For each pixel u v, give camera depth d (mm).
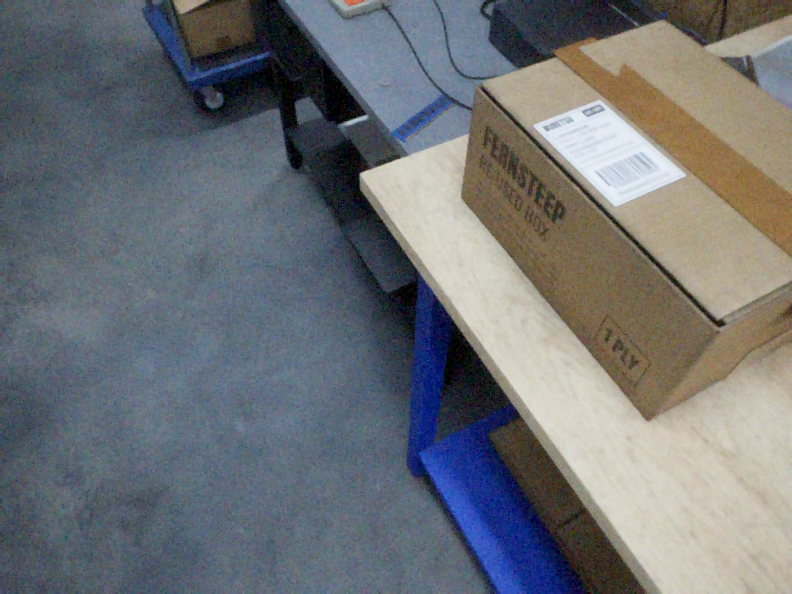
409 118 998
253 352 1610
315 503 1387
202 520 1364
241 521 1364
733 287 433
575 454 518
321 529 1355
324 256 1797
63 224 1858
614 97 552
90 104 2181
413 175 708
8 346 1614
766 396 551
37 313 1674
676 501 497
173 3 1837
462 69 1074
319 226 1863
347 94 1437
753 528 486
